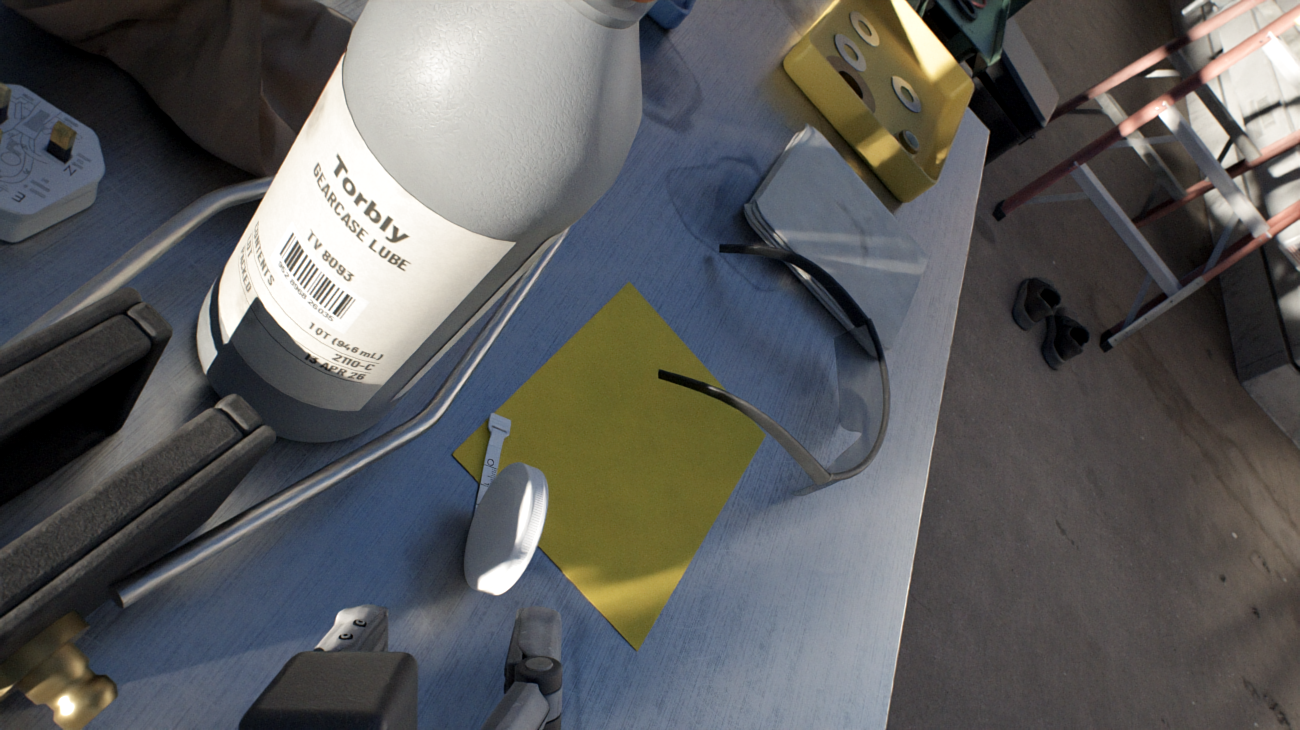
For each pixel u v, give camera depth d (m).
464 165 0.238
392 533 0.374
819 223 0.676
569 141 0.241
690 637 0.446
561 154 0.241
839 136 0.800
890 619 0.546
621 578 0.435
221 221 0.391
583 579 0.421
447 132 0.234
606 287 0.523
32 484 0.302
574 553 0.425
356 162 0.254
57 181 0.334
